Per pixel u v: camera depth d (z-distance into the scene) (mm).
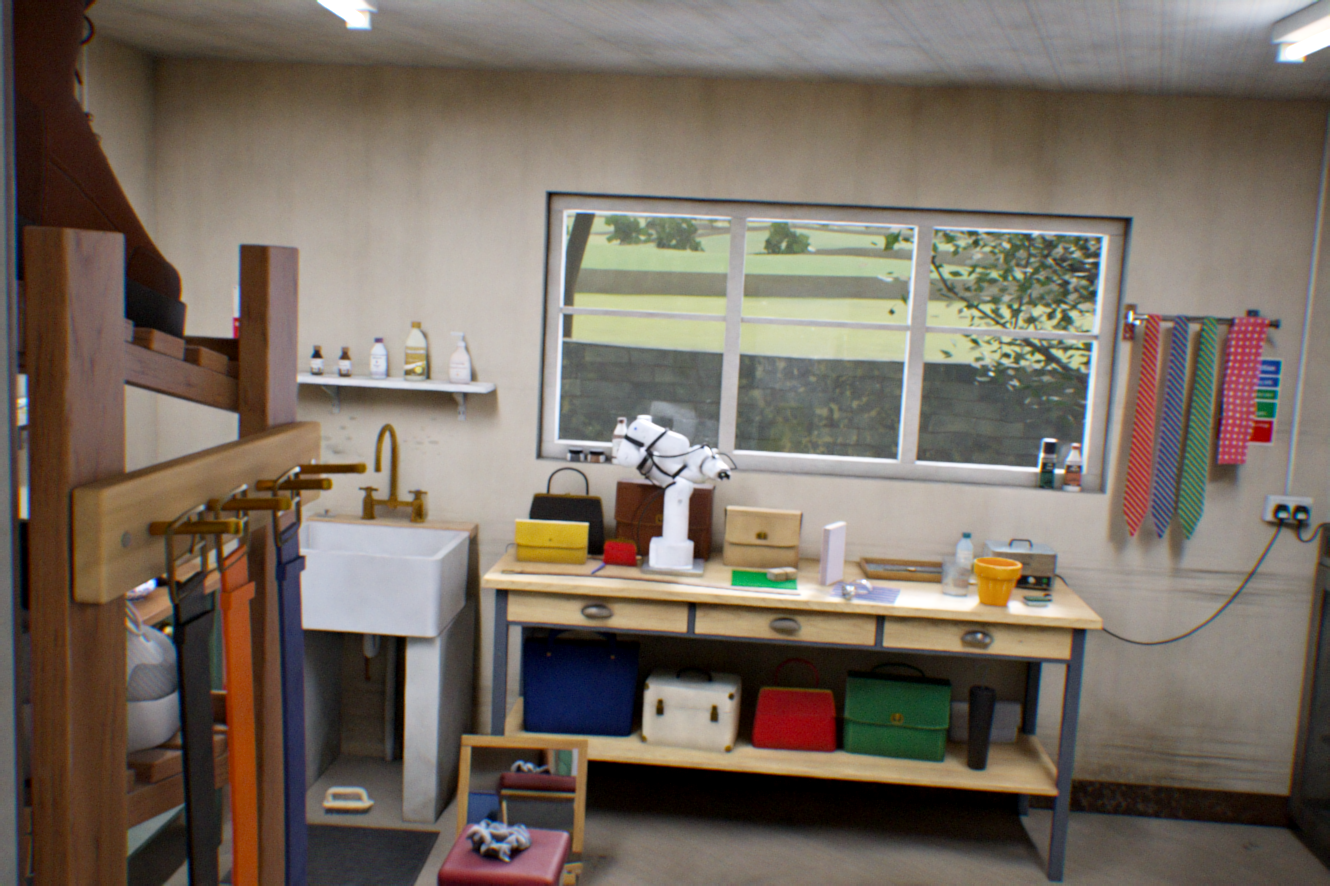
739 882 3783
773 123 4226
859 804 4401
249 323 876
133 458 4366
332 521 4403
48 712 643
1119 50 3414
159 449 4538
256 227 4409
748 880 3798
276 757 941
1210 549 4288
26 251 614
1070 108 4145
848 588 3827
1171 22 3046
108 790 687
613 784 4469
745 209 4332
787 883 3792
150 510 677
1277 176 4120
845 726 4071
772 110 4221
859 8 3062
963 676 4410
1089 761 4413
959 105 4171
